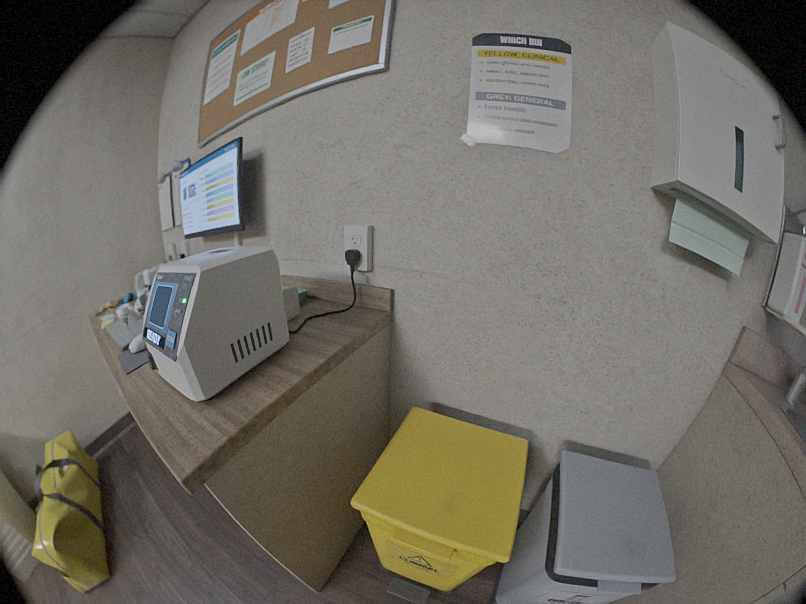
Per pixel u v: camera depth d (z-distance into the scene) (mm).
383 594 678
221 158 539
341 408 577
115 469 789
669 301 398
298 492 479
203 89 476
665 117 190
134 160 633
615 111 264
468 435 608
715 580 173
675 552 340
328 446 559
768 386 263
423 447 572
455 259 567
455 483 495
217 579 590
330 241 663
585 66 230
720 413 359
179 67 417
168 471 909
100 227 625
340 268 693
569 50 220
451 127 417
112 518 577
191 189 646
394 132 460
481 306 597
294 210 654
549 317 543
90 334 738
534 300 540
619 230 390
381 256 632
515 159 409
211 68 413
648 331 450
